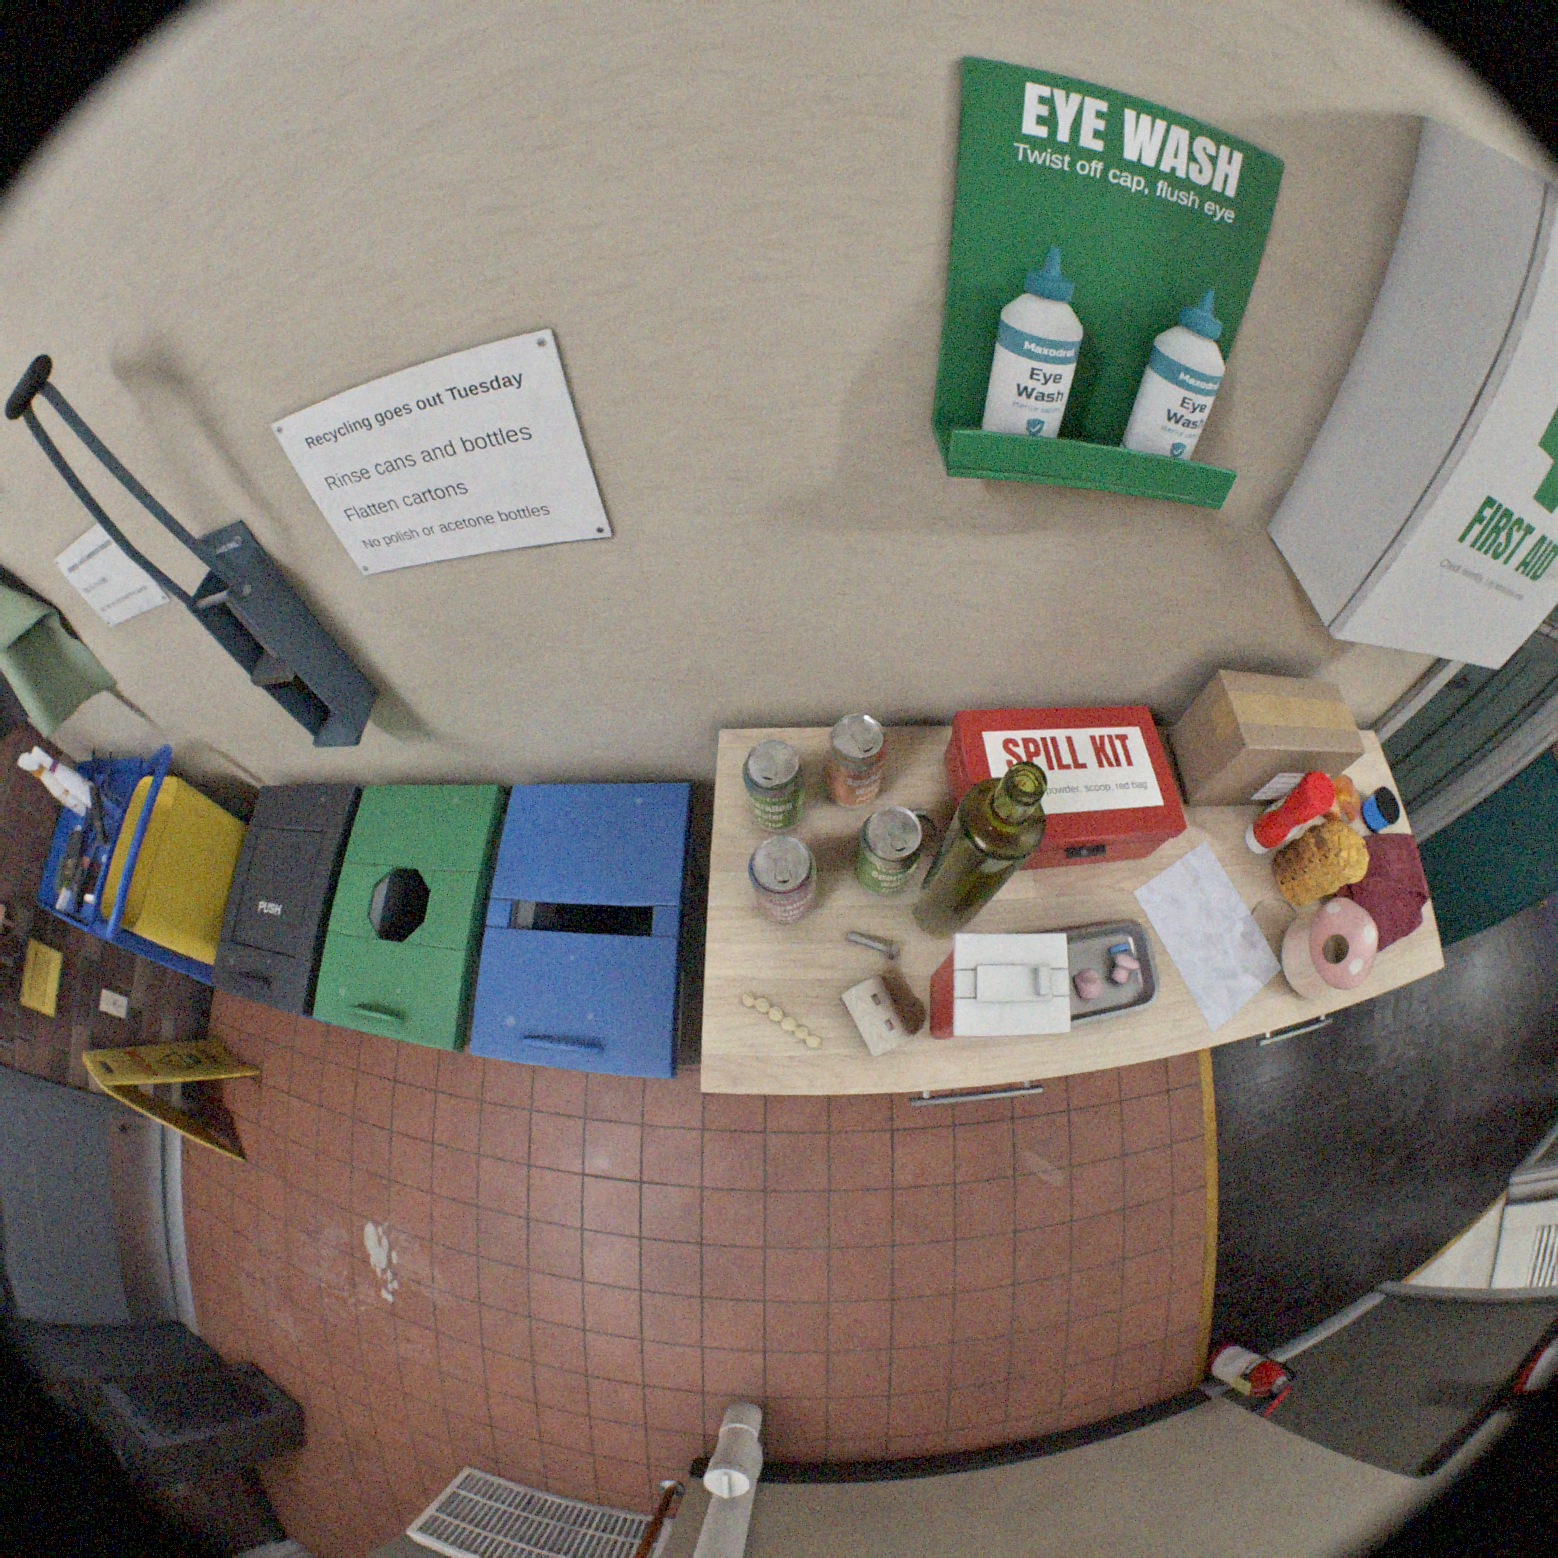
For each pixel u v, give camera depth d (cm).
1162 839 62.1
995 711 67.8
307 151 15.2
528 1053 70.8
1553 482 15.8
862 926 65.9
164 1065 96.0
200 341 24.8
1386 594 33.2
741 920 66.7
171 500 37.8
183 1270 80.9
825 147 23.3
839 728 64.5
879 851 57.3
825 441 44.2
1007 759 64.6
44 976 65.9
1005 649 66.7
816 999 62.1
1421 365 20.2
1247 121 14.0
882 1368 95.1
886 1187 120.3
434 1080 133.0
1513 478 18.3
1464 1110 95.1
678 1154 125.8
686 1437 84.0
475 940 81.0
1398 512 28.2
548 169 23.0
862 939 64.1
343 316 28.7
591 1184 121.4
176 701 70.5
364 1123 124.8
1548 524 19.3
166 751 72.0
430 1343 92.2
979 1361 93.7
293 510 44.1
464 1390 85.2
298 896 82.0
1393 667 62.2
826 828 71.9
